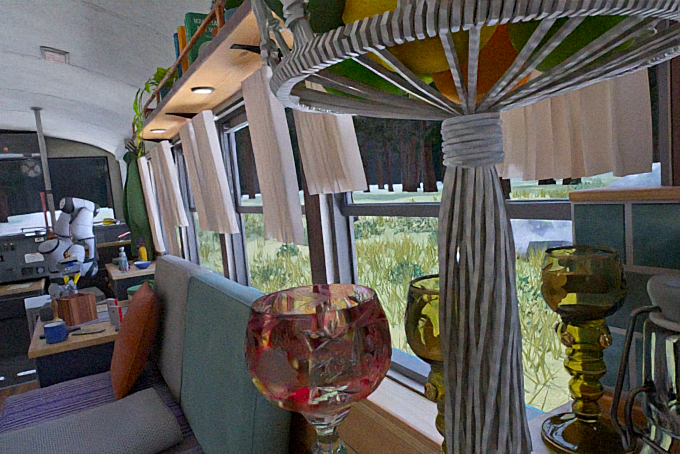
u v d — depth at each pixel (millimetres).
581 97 442
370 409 759
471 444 279
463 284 268
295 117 954
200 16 1244
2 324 3673
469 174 257
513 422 256
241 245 1731
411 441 668
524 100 242
